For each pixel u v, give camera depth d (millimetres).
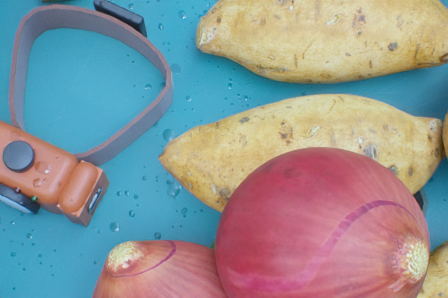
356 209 317
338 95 408
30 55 470
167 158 397
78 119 463
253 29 432
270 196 326
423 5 426
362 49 425
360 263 311
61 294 445
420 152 403
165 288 360
